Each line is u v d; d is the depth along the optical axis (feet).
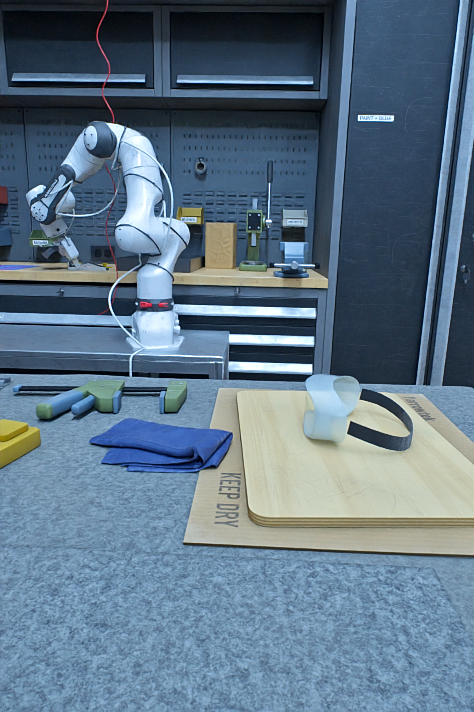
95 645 1.163
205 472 2.030
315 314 5.909
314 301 5.953
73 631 1.202
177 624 1.231
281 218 7.317
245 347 6.122
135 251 4.723
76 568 1.423
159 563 1.457
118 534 1.621
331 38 6.209
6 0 6.205
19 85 6.499
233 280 5.888
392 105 5.407
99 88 6.465
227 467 2.076
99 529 1.646
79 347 4.771
